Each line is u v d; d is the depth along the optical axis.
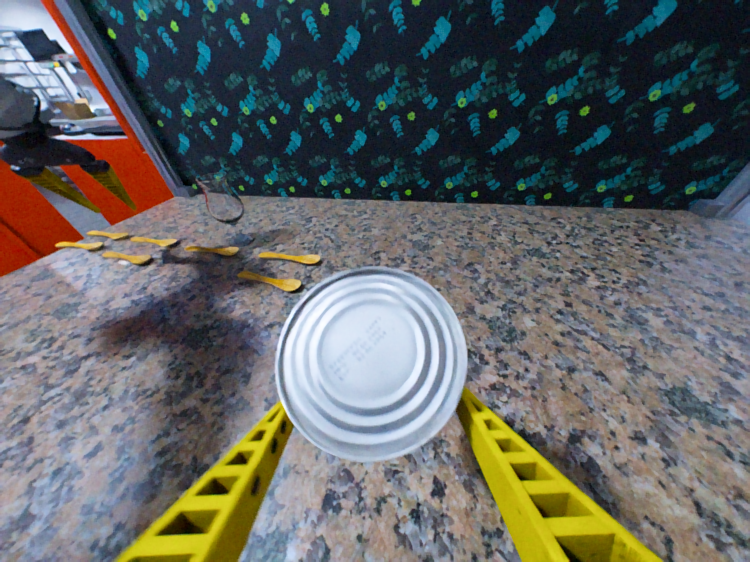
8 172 1.661
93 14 0.669
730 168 0.623
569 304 0.443
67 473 0.278
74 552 0.229
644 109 0.583
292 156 0.822
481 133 0.677
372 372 0.091
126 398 0.343
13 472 0.281
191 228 0.756
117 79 0.754
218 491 0.068
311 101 0.705
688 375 0.333
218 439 0.298
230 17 0.618
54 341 0.429
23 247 1.731
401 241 0.640
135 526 0.241
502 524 0.231
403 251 0.603
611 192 0.710
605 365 0.350
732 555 0.211
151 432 0.307
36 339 0.435
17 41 2.660
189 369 0.374
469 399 0.094
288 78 0.680
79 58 0.862
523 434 0.288
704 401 0.307
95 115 2.919
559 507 0.060
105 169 0.471
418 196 0.828
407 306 0.103
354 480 0.261
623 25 0.506
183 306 0.484
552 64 0.563
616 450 0.272
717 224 0.637
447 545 0.222
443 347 0.093
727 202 0.644
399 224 0.715
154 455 0.288
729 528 0.223
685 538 0.219
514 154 0.694
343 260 0.584
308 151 0.801
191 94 0.755
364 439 0.081
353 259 0.586
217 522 0.056
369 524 0.235
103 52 0.713
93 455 0.290
